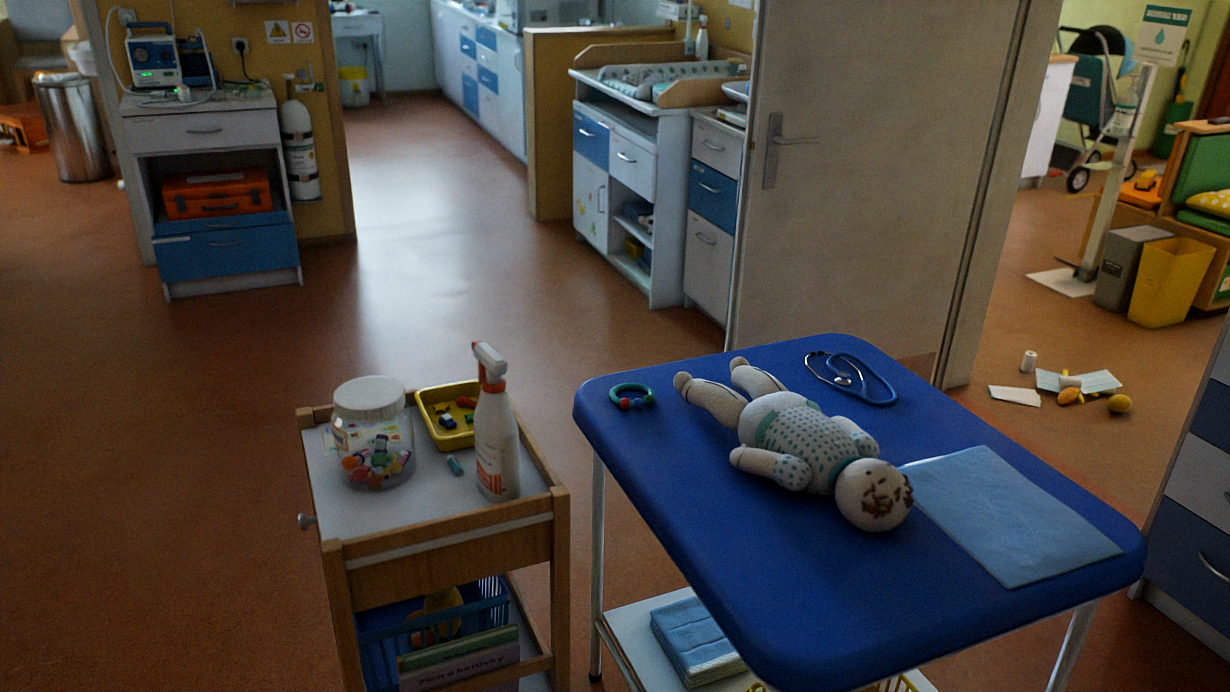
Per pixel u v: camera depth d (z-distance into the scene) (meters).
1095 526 1.339
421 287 4.051
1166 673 2.107
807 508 1.359
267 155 4.158
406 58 7.763
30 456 2.772
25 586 2.260
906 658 1.130
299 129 4.041
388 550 1.245
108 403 3.068
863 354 1.833
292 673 2.033
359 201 5.152
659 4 4.581
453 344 3.546
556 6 5.456
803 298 2.796
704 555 1.254
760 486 1.407
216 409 3.053
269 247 3.877
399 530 1.239
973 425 1.592
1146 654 2.160
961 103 2.704
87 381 3.200
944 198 2.853
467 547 1.313
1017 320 3.909
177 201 3.690
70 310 3.728
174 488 2.646
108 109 3.836
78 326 3.595
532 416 3.071
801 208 2.632
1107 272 3.997
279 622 2.174
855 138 2.598
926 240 2.905
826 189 2.638
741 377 1.622
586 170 4.301
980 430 1.578
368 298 3.924
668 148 3.573
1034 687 2.058
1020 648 2.166
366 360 3.404
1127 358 3.604
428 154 6.127
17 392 3.117
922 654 1.142
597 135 4.092
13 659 2.047
